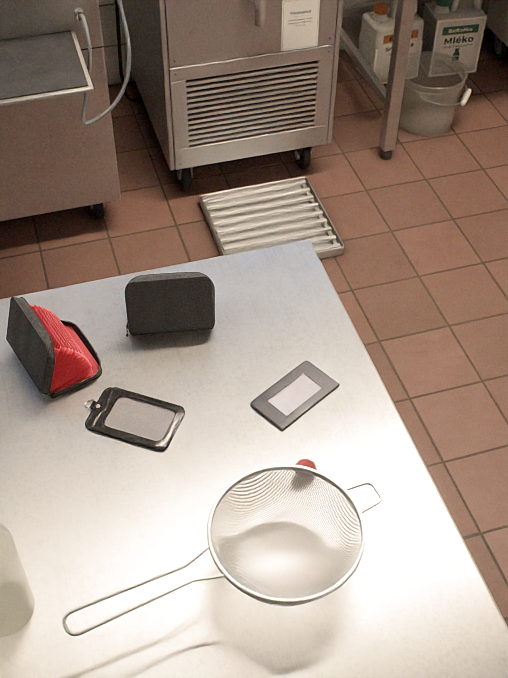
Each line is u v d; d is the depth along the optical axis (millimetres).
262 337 1231
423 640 947
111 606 968
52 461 1092
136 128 3062
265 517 1044
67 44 2158
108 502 1055
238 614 964
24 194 2506
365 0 3291
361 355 1212
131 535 1026
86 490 1065
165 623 956
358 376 1187
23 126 2356
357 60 2999
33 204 2539
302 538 1021
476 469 2156
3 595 975
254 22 2364
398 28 2625
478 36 3216
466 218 2770
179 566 927
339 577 968
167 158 2694
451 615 966
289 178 2889
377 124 3095
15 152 2404
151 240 2684
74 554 1009
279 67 2566
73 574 993
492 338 2439
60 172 2490
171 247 2665
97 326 1241
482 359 2388
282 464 1011
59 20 2181
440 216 2774
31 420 1133
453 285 2573
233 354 1210
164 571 997
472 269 2618
